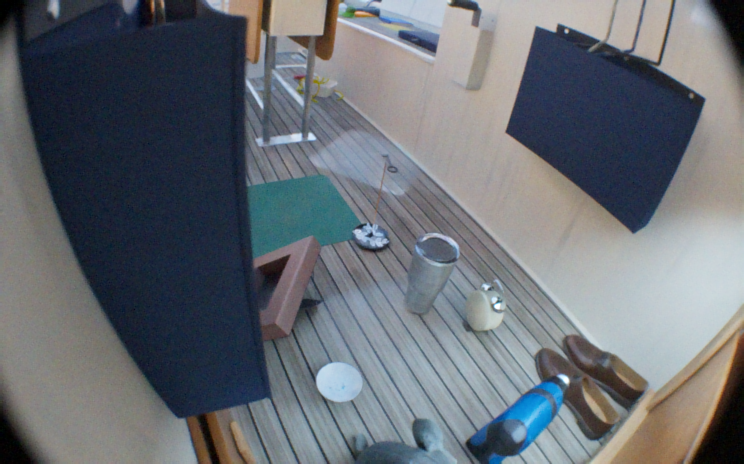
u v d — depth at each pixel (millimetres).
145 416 185
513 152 1057
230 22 120
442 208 1256
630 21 589
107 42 99
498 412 676
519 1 870
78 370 111
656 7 510
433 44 1368
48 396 76
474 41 1005
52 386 82
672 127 510
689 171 557
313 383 695
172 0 418
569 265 932
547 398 486
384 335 817
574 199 885
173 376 232
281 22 1123
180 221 163
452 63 1207
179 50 117
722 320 490
